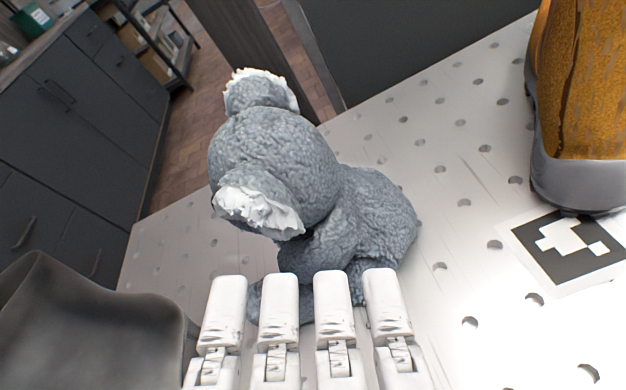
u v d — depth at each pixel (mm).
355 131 442
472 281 265
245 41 613
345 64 659
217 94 2583
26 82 1492
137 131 2108
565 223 260
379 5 589
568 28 196
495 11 641
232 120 212
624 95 189
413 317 269
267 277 122
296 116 220
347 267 277
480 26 658
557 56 211
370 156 401
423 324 262
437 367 241
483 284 260
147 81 2502
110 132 1868
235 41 610
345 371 97
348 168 286
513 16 656
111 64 2164
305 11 572
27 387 186
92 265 1399
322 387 90
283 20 2916
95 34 2145
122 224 1653
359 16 596
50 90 1600
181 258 446
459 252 283
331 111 1755
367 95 723
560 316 227
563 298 232
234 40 608
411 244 298
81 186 1523
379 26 617
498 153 324
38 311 199
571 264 242
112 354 234
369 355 266
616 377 197
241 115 208
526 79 338
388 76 699
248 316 270
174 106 2848
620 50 178
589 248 243
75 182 1502
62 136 1547
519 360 222
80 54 1921
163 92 2662
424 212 322
